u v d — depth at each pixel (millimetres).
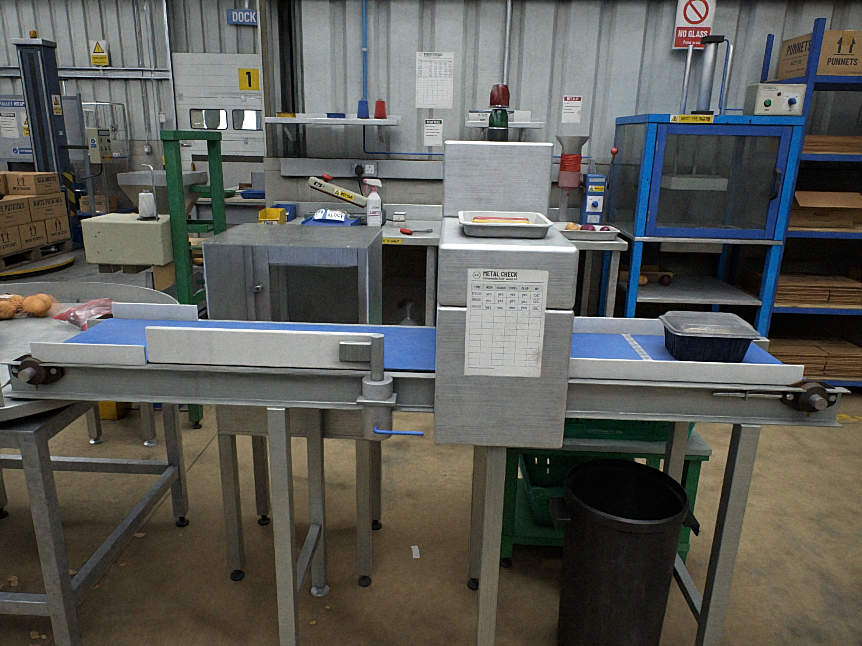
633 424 1877
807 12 3394
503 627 1773
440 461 2675
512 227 1207
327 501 2366
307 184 3709
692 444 1880
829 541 2188
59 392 1382
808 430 3037
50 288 2144
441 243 1160
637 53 3487
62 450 2702
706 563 2061
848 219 3255
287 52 3853
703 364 1294
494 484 1297
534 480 2252
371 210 3163
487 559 1349
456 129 3642
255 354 1307
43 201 6243
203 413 3087
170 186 2604
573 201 3671
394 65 3559
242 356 1309
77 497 2359
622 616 1513
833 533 2234
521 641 1725
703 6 3353
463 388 1223
